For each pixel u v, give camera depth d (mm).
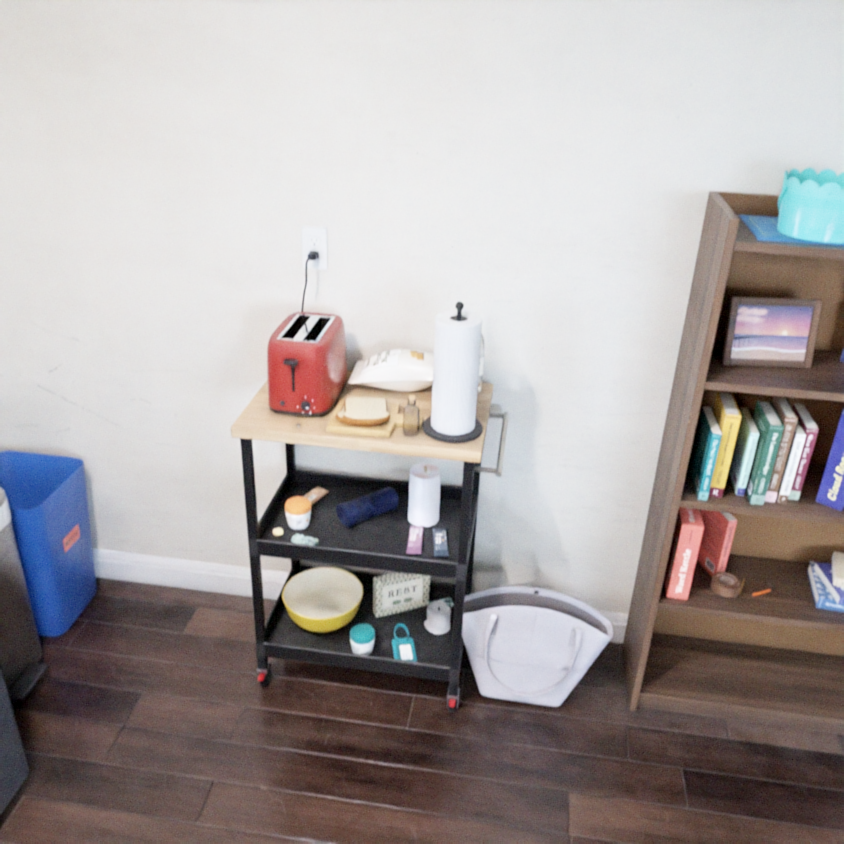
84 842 1983
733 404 2046
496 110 2000
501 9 1900
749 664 2498
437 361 1940
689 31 1865
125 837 1998
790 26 1832
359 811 2084
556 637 2321
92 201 2257
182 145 2150
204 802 2091
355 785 2151
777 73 1877
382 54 1980
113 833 2006
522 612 2299
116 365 2482
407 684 2471
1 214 2313
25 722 2295
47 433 2633
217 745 2249
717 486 2080
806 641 2543
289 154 2121
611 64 1918
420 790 2145
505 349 2277
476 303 2229
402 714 2368
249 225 2222
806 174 1878
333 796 2120
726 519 2245
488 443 2418
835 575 2230
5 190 2279
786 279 2059
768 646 2572
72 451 2651
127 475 2663
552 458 2409
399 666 2315
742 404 2224
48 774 2148
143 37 2043
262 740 2269
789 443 2006
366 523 2338
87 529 2655
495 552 2590
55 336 2467
